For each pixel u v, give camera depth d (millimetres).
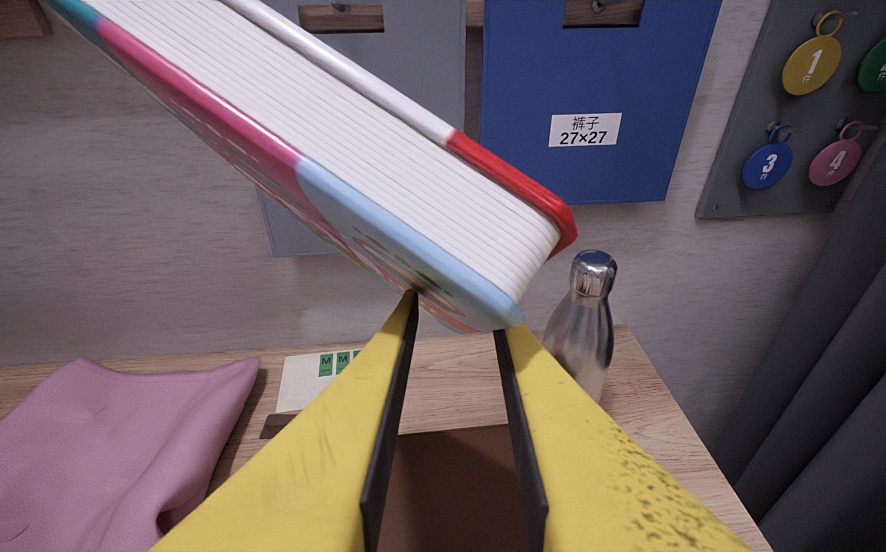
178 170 583
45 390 621
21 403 599
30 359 741
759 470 835
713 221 701
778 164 615
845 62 564
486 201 93
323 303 727
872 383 672
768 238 729
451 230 92
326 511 64
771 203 675
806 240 738
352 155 94
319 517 62
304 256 674
